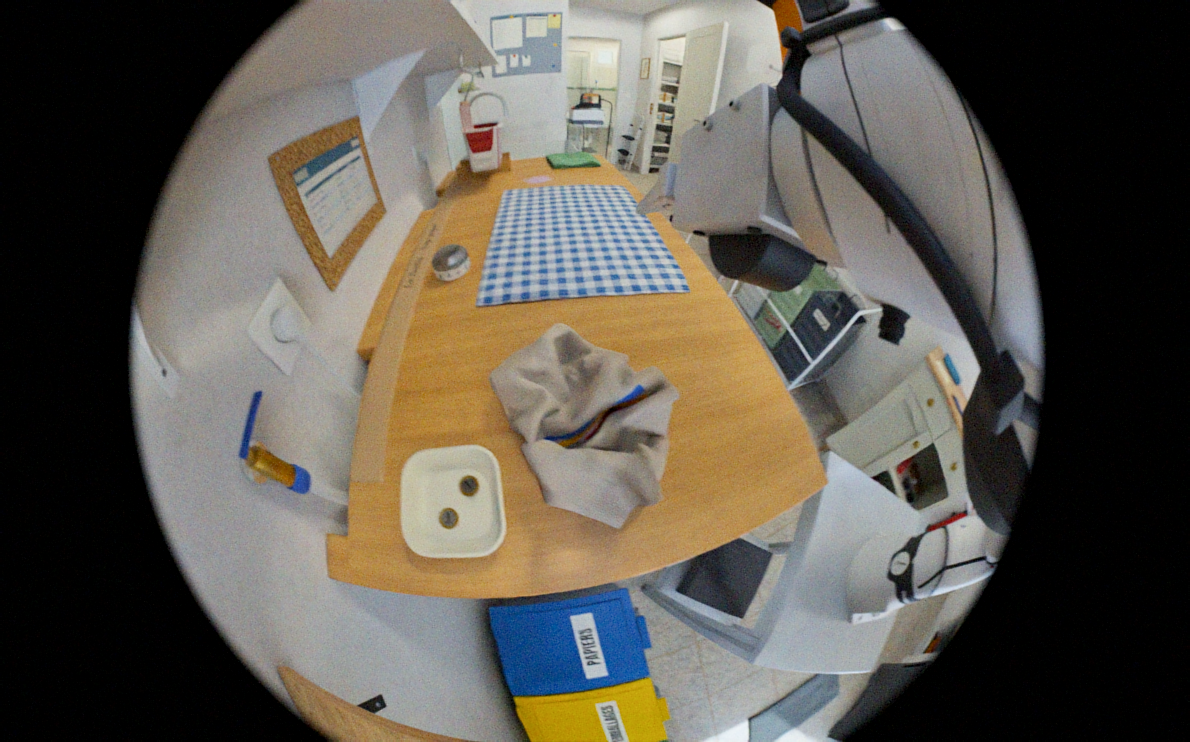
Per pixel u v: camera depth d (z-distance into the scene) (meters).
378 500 0.231
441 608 0.369
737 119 0.070
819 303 1.036
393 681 0.131
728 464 0.276
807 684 0.341
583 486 0.217
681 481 0.267
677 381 0.340
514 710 0.339
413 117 0.494
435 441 0.281
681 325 0.397
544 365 0.283
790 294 1.222
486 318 0.393
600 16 1.688
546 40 1.088
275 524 0.120
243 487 0.095
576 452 0.212
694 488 0.262
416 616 0.283
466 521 0.230
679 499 0.255
